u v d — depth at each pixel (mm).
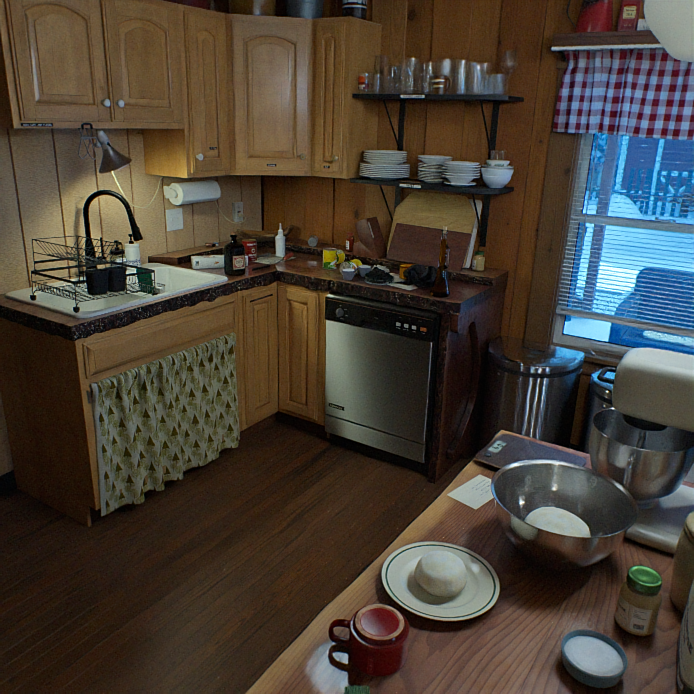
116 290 2600
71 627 2243
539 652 992
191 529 2794
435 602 1081
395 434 3217
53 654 2129
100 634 2217
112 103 2699
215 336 3105
